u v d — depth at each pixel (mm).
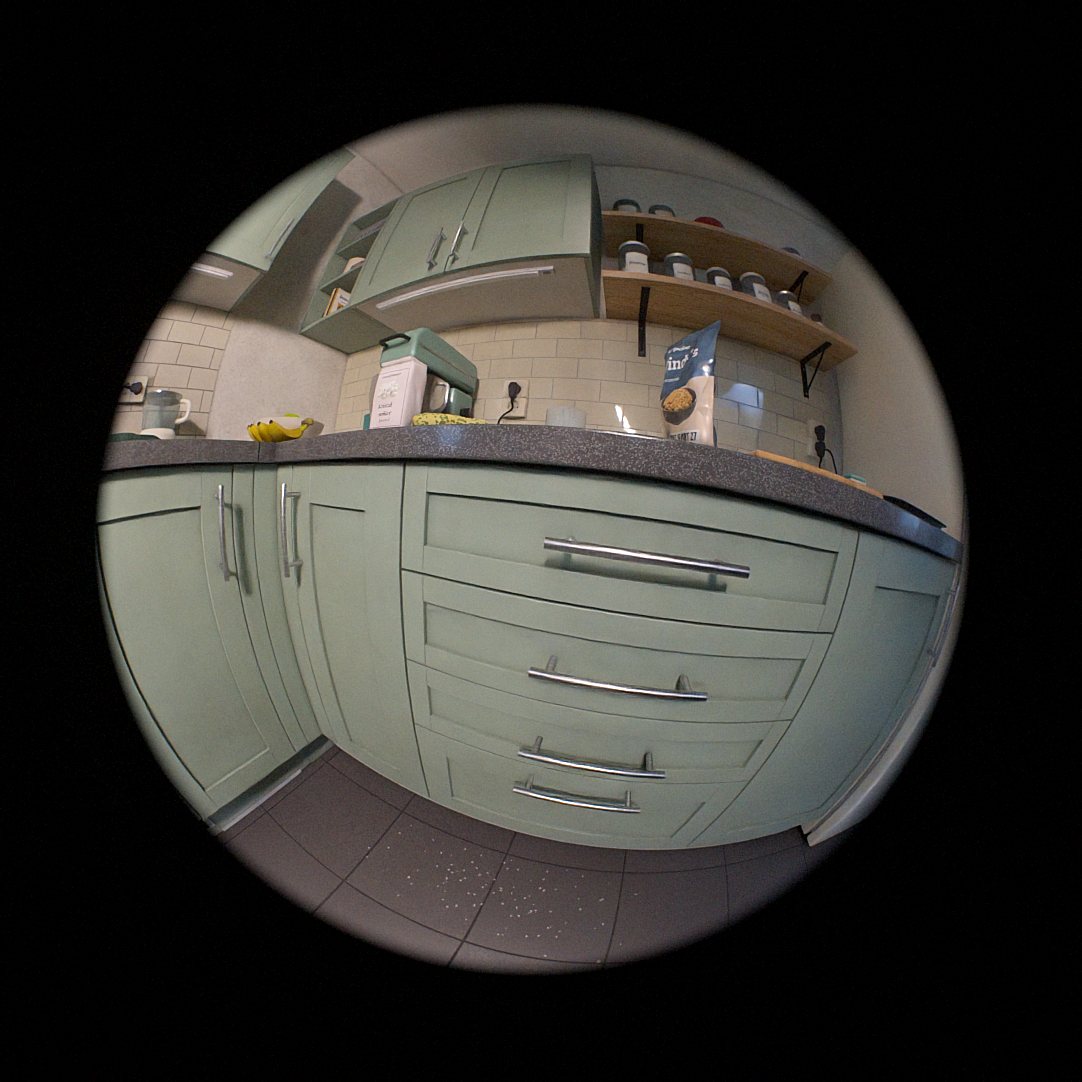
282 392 779
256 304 479
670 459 252
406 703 416
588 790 354
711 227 410
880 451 378
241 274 257
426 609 380
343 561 416
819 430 587
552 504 309
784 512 241
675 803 327
